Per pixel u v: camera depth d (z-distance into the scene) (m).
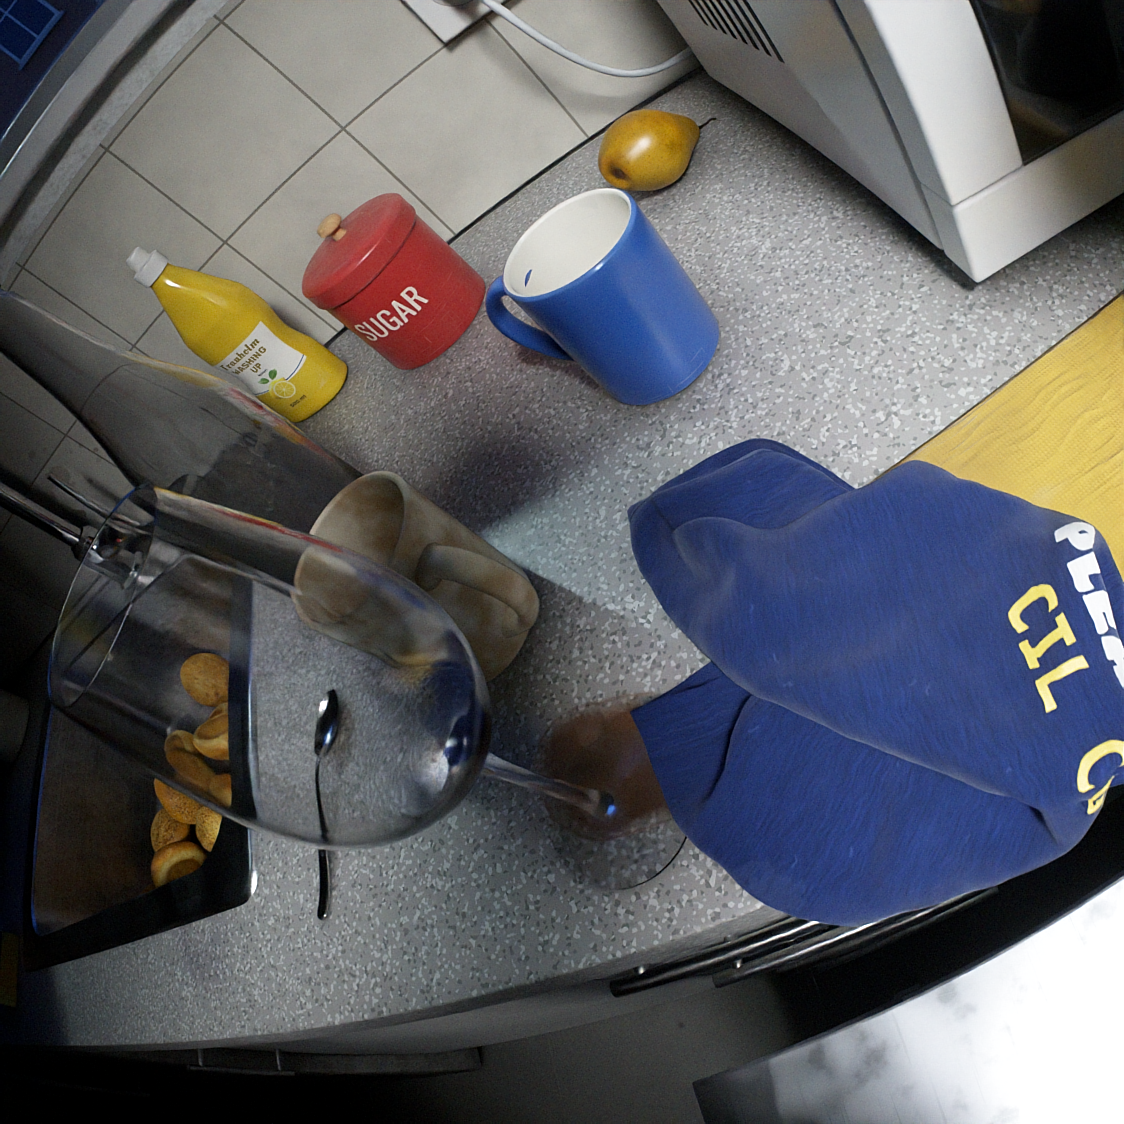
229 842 0.455
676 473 0.375
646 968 0.374
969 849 0.213
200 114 0.506
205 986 0.410
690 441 0.379
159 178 0.539
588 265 0.406
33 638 0.942
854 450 0.319
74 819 0.751
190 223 0.581
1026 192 0.258
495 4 0.418
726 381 0.383
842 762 0.252
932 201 0.280
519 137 0.595
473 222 0.661
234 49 0.471
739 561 0.297
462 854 0.345
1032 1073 0.254
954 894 0.222
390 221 0.492
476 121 0.575
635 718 0.311
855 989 0.925
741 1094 0.340
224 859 0.450
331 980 0.353
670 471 0.378
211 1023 0.391
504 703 0.374
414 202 0.624
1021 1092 0.252
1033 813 0.203
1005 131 0.234
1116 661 0.190
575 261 0.402
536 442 0.450
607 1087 1.054
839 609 0.272
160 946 0.458
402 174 0.600
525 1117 1.097
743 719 0.277
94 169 0.510
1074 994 0.264
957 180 0.252
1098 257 0.274
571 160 0.605
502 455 0.464
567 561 0.392
